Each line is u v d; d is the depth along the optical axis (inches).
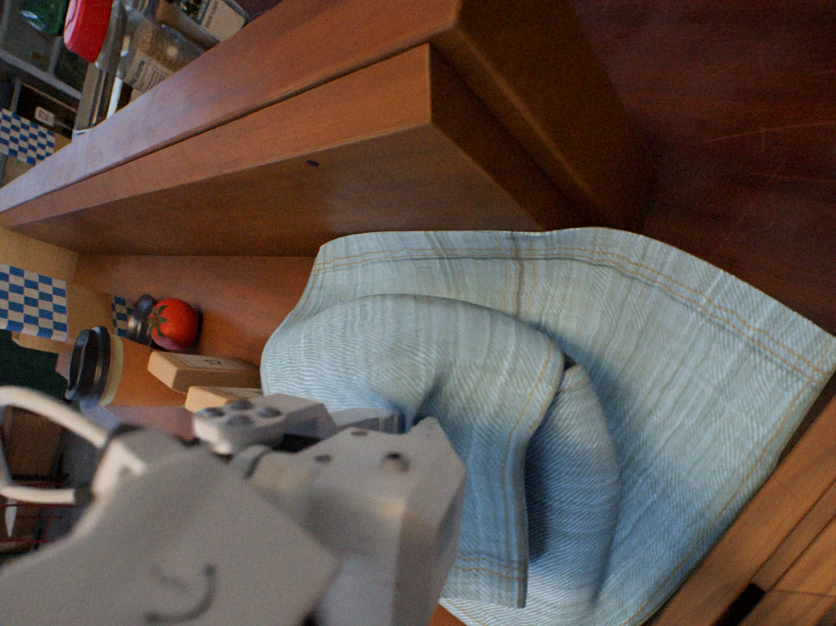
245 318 18.85
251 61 8.91
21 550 219.27
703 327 8.85
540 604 9.41
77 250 35.46
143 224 18.48
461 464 4.70
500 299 10.65
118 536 2.15
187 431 21.32
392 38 6.20
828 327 8.22
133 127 13.54
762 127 9.19
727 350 8.77
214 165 10.48
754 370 8.58
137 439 2.72
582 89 7.59
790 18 9.07
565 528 8.45
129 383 18.09
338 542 3.62
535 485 8.52
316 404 5.28
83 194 17.93
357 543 3.56
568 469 7.86
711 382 9.05
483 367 7.26
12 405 191.80
